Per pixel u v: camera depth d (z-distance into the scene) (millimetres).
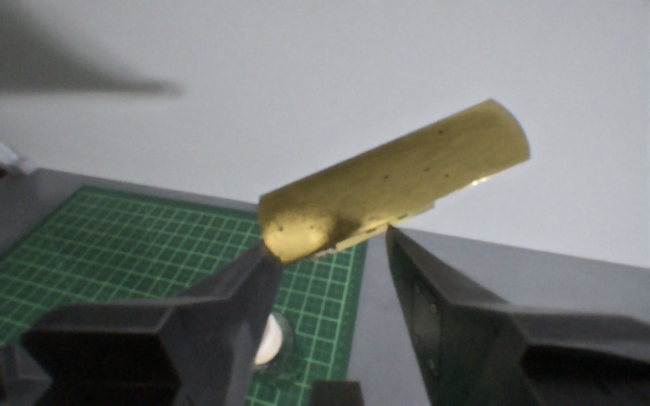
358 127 311
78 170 568
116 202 509
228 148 395
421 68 246
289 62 274
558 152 272
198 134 389
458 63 235
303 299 360
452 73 243
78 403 52
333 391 50
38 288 398
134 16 279
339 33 242
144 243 440
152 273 402
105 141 462
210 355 66
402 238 107
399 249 103
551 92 234
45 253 440
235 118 348
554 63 218
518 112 253
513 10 200
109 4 277
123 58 323
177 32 280
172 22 274
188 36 281
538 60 219
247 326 85
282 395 291
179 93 341
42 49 345
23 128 499
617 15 188
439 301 74
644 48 197
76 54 336
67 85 382
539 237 369
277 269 110
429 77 250
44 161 577
